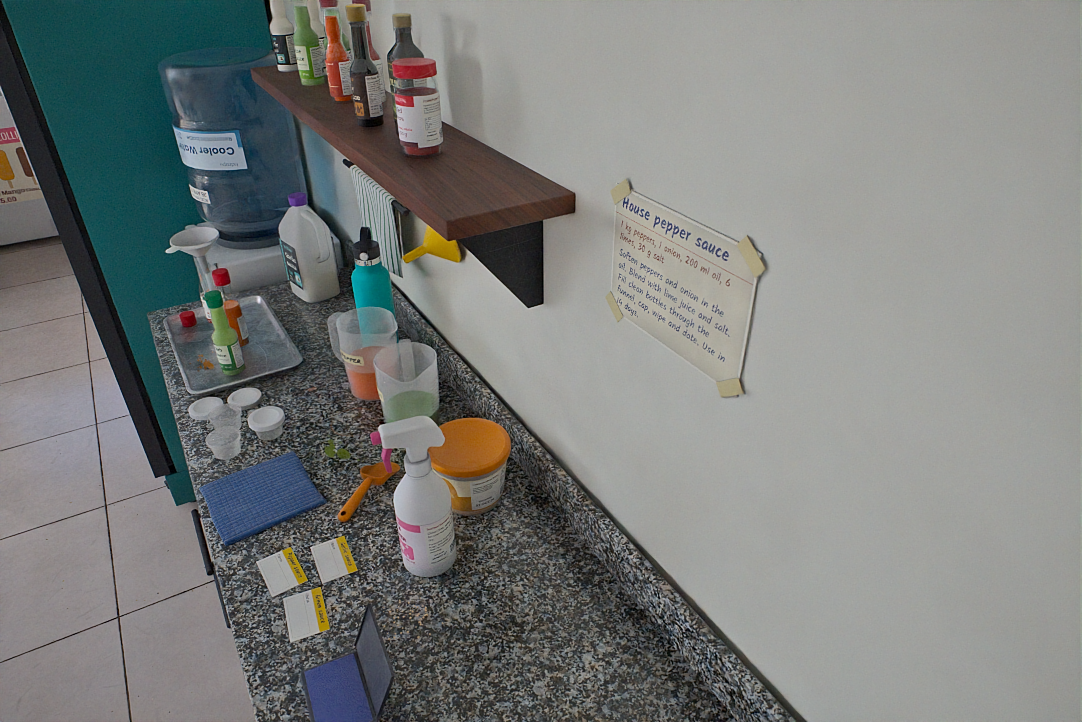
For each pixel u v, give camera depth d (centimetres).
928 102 46.5
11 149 396.9
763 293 64.1
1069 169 40.6
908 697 62.7
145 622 203.0
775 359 65.1
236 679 188.0
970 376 49.3
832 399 60.6
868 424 58.1
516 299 109.6
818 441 63.4
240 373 144.9
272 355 150.5
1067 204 41.2
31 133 171.2
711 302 70.1
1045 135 41.2
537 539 107.1
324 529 109.1
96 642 197.7
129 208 189.1
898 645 62.0
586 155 82.2
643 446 89.5
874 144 50.6
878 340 55.0
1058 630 49.0
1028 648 51.3
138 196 188.8
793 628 73.9
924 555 56.9
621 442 94.0
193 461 122.6
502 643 92.2
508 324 114.9
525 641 92.5
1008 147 43.1
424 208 83.9
